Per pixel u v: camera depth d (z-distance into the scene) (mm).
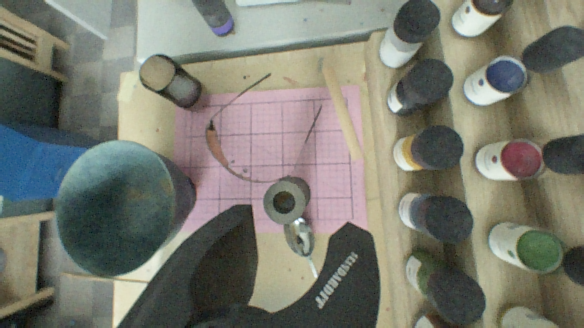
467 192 183
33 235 1183
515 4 173
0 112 1080
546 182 160
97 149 224
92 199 247
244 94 309
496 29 192
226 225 110
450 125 196
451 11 202
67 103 1385
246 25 324
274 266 280
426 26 187
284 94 302
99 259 220
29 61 1212
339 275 79
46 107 1280
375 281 78
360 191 276
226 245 105
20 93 1164
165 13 343
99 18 1334
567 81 143
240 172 296
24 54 1242
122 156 250
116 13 1422
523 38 169
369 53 272
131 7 1414
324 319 64
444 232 167
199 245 93
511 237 153
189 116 314
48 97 1293
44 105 1270
